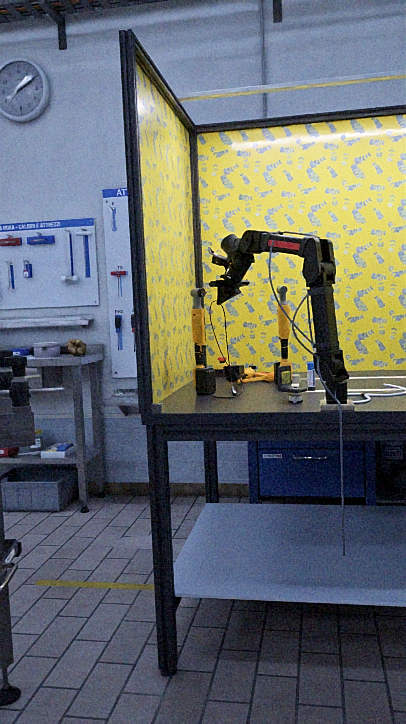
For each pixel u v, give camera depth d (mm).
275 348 2669
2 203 3668
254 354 2687
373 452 2808
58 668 1932
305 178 2578
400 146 2501
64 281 3584
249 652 1974
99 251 3587
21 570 2676
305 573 1982
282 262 2628
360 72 3233
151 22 3406
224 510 2618
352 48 3229
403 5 3165
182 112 2343
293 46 3282
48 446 3714
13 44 3561
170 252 2214
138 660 1956
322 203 2576
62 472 3711
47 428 3749
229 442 3549
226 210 2648
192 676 1860
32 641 2097
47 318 3594
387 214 2535
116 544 2922
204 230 2673
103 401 3407
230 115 3376
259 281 2653
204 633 2099
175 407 1872
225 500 3505
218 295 2012
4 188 3657
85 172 3557
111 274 3523
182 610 2263
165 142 2182
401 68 3195
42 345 3357
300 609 2234
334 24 3234
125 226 3521
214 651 1988
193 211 2644
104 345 3637
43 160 3596
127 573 2598
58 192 3598
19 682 1868
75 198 3583
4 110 3577
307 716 1660
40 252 3641
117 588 2463
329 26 3239
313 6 3244
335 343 1727
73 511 3429
